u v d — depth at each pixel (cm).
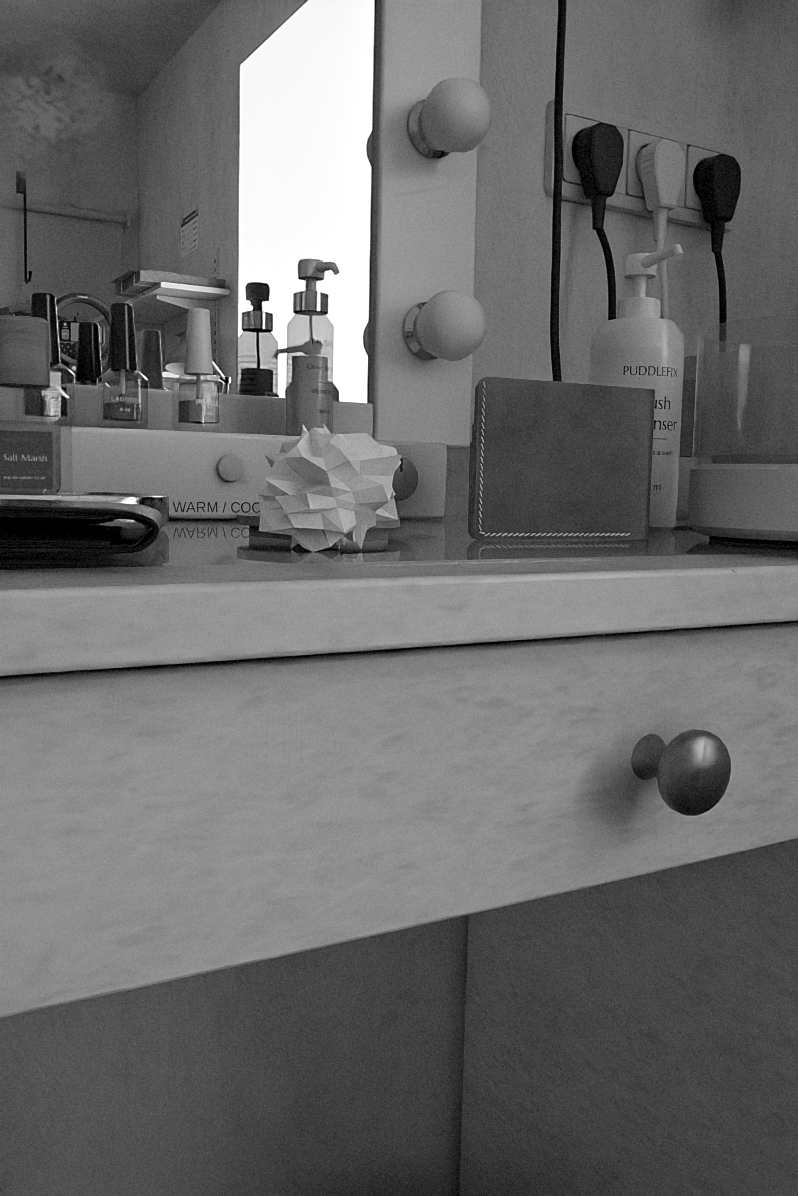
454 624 32.3
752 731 41.5
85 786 28.3
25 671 26.0
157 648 27.6
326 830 32.2
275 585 29.2
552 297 76.4
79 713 28.0
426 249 74.9
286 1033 82.7
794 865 57.3
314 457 33.6
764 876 59.2
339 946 84.3
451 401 77.4
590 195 85.9
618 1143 71.2
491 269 84.5
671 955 66.1
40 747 27.5
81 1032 74.2
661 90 91.3
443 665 33.7
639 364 55.8
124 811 28.9
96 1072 75.1
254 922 31.3
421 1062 89.8
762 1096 59.8
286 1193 84.4
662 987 66.9
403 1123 89.6
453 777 34.4
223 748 30.2
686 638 39.1
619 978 70.6
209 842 30.3
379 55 71.8
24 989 28.0
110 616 26.9
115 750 28.6
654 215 89.6
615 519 47.1
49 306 57.7
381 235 73.0
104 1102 75.7
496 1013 84.0
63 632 26.3
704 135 94.4
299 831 31.7
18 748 27.3
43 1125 73.5
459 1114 92.6
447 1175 92.7
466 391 78.0
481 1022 86.1
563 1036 76.3
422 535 46.5
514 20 82.9
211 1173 80.7
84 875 28.5
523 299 86.3
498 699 35.0
